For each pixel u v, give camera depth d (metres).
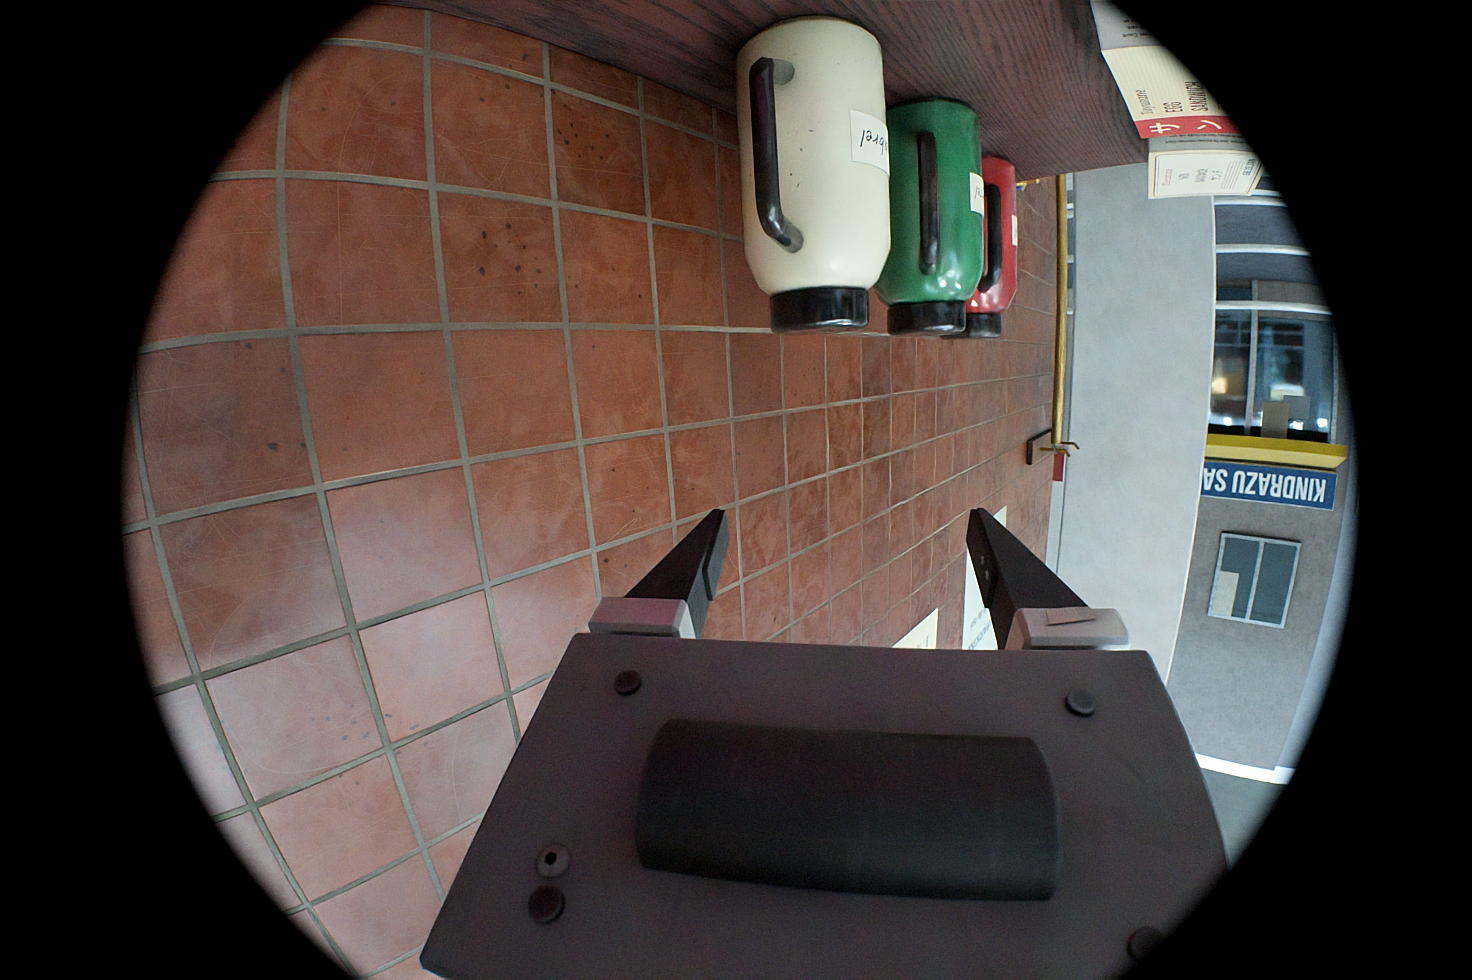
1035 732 0.097
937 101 0.383
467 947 0.076
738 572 0.488
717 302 0.430
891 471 0.700
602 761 0.104
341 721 0.257
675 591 0.153
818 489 0.573
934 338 0.760
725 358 0.444
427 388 0.276
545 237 0.315
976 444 0.947
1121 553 1.641
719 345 0.437
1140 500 1.575
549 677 0.352
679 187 0.387
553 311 0.326
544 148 0.306
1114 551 1.654
